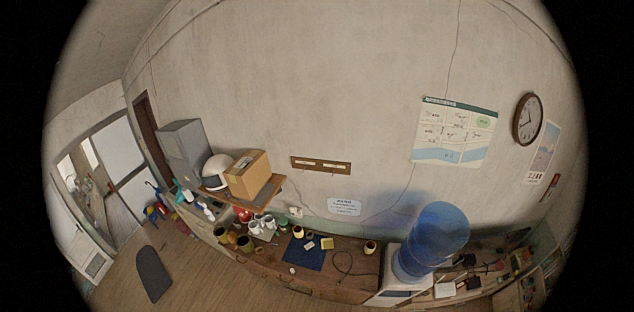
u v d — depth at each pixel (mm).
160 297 830
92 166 1698
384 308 1026
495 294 495
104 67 515
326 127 682
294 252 962
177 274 1225
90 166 1604
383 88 529
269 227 1114
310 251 965
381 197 788
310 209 1006
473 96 404
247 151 841
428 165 617
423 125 543
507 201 509
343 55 509
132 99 1229
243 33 546
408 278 624
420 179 665
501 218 574
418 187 689
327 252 952
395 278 666
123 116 1394
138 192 1778
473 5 211
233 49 598
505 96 324
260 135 812
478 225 671
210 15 513
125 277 742
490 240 519
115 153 1302
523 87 246
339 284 749
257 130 801
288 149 804
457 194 631
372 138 644
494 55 275
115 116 1218
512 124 352
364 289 696
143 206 1857
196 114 892
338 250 958
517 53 195
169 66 751
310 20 466
